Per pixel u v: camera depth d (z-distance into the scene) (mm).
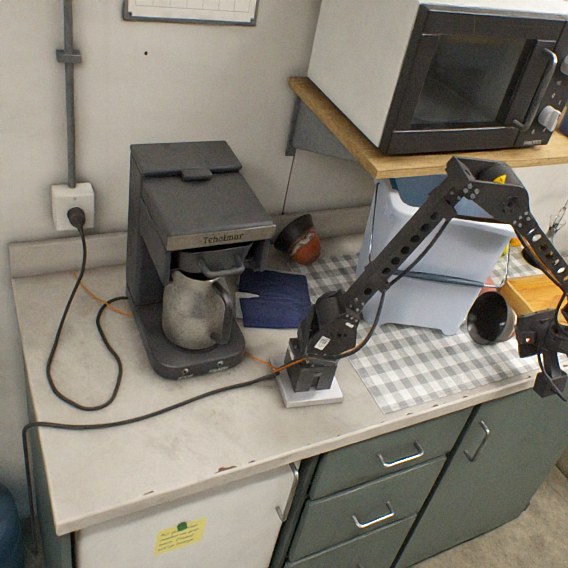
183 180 1179
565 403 1747
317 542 1551
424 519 1795
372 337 1487
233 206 1147
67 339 1292
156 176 1173
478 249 1370
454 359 1488
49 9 1122
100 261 1470
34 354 1245
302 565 1595
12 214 1325
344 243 1768
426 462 1573
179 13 1223
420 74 1100
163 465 1115
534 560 2206
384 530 1706
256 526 1430
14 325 1497
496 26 1113
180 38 1261
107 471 1084
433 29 1055
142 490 1071
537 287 1771
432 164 1225
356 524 1532
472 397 1408
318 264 1664
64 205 1311
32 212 1343
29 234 1371
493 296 1553
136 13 1187
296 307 1499
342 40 1264
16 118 1210
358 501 1514
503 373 1486
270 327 1437
